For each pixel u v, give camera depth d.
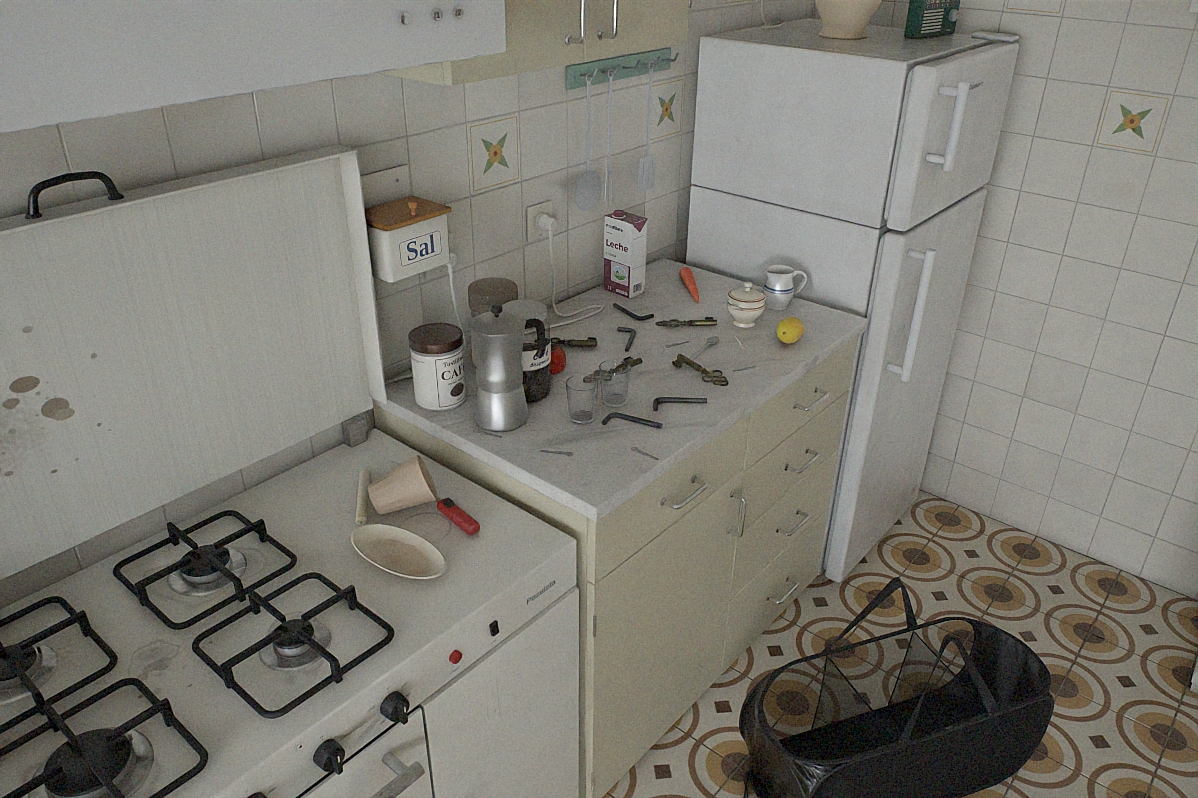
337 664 1.212
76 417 1.330
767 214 2.262
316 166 1.502
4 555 1.313
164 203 1.326
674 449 1.620
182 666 1.249
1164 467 2.500
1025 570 2.685
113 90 0.845
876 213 2.072
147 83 0.867
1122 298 2.410
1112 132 2.280
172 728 1.156
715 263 2.424
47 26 0.786
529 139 1.939
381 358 1.688
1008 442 2.775
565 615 1.549
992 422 2.785
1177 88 2.154
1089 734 2.157
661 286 2.286
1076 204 2.400
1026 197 2.475
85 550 1.466
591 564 1.551
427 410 1.730
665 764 2.074
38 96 0.799
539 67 1.453
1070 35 2.261
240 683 1.224
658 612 1.802
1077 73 2.282
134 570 1.423
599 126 2.101
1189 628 2.475
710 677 2.141
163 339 1.395
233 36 0.916
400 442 1.764
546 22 1.432
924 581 2.638
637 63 2.044
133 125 1.306
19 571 1.339
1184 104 2.157
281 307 1.540
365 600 1.371
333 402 1.696
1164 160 2.228
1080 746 2.126
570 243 2.160
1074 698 2.254
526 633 1.472
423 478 1.516
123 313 1.333
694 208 2.402
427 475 1.596
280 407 1.607
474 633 1.370
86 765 1.074
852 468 2.381
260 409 1.575
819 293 2.249
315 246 1.552
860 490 2.417
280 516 1.551
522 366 1.662
